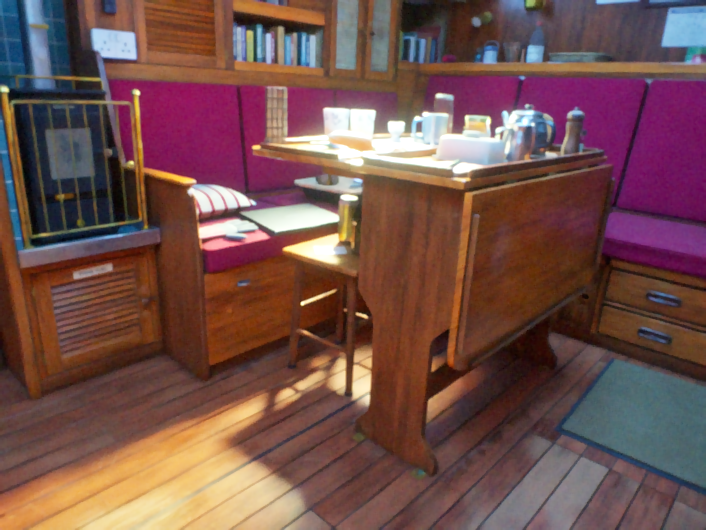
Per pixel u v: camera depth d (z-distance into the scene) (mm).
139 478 1219
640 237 1838
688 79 2202
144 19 1873
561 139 2474
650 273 1795
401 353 1246
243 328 1699
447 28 3236
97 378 1627
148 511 1125
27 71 1470
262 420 1457
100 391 1558
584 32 2730
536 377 1746
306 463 1295
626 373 1773
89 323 1580
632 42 2588
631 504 1201
